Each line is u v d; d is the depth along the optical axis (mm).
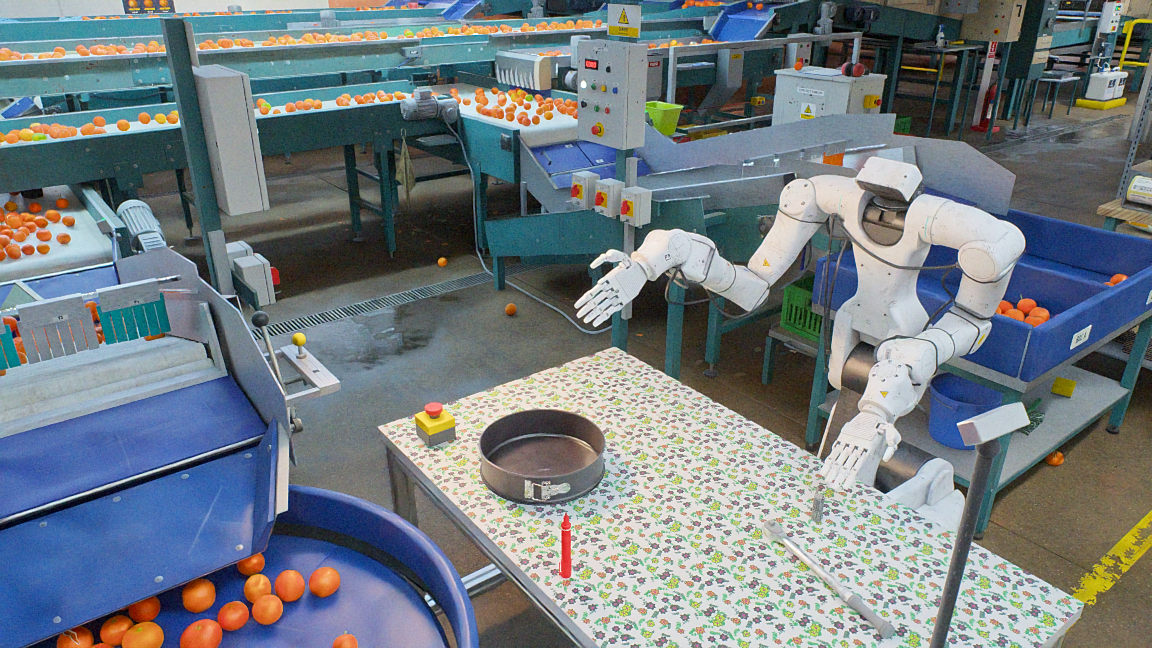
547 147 4735
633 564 1467
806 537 1537
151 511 1533
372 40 5261
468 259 5244
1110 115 10252
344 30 5786
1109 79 10529
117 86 4484
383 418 3422
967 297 1827
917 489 2239
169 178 7161
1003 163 7790
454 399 3571
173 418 1756
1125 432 3337
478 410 1968
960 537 1025
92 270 3395
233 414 1783
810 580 1431
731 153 4411
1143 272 2773
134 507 1535
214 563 1458
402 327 4270
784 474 1726
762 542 1524
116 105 5353
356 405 3521
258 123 4404
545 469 1739
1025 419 964
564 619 1367
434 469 1739
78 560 1425
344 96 4991
